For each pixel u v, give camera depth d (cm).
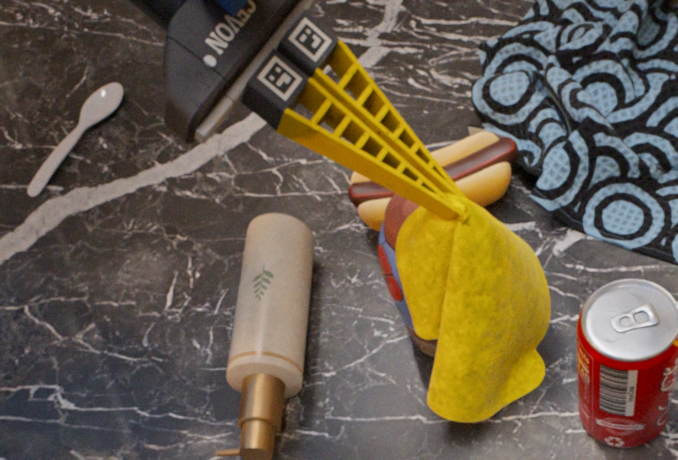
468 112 74.9
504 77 70.6
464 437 59.4
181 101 38.9
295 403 62.3
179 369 64.9
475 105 70.8
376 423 60.7
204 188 73.9
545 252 66.5
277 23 42.1
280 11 41.5
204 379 64.2
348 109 44.0
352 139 44.9
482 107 70.7
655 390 50.5
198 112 39.3
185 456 61.1
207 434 61.8
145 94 80.5
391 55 79.6
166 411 63.2
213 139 76.7
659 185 68.1
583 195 66.4
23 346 67.5
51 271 71.0
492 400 57.8
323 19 83.1
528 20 79.2
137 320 67.6
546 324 60.1
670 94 67.0
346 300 66.4
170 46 38.9
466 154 67.4
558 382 60.7
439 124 74.6
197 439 61.7
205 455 61.0
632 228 66.3
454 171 66.3
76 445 62.5
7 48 85.6
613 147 64.5
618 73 69.4
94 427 63.1
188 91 39.0
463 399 55.4
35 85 82.6
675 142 66.9
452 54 78.8
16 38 86.3
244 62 40.8
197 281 68.9
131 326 67.4
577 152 64.2
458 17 81.2
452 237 48.1
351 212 70.8
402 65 78.8
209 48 39.6
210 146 76.3
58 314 68.7
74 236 72.7
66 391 65.0
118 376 65.2
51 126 79.6
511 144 65.7
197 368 64.8
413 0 83.1
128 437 62.4
